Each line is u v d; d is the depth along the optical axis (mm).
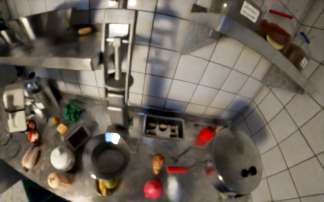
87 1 308
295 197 179
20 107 214
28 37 166
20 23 123
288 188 228
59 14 197
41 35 192
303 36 183
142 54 501
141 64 539
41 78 596
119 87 298
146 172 511
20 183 294
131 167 514
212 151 304
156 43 461
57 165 333
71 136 441
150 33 430
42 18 159
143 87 644
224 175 245
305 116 252
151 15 375
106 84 297
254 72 508
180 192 457
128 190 426
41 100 495
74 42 280
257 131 561
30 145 389
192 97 677
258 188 395
